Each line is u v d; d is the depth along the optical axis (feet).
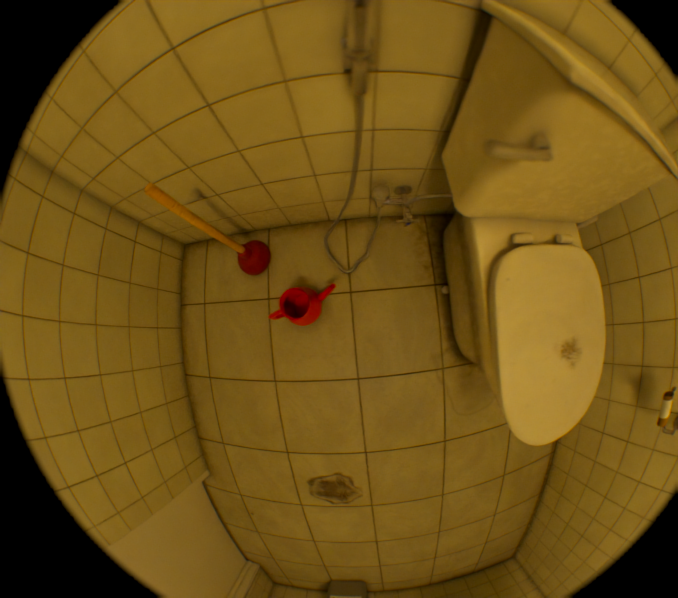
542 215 1.357
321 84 0.956
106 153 0.745
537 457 2.281
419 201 2.494
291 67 0.802
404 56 0.791
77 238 0.902
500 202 1.195
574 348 1.158
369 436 2.420
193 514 1.550
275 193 2.044
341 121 1.276
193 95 0.760
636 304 1.282
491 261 1.407
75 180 0.695
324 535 2.087
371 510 2.206
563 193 0.999
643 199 1.003
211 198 1.874
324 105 1.120
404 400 2.496
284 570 1.793
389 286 2.707
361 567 1.901
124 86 0.399
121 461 0.866
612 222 1.558
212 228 1.735
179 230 2.331
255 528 2.050
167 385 2.074
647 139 0.274
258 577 1.432
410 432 2.427
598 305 1.207
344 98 1.083
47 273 0.525
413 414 2.466
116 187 1.137
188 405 2.372
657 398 0.714
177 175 1.388
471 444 2.379
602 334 1.171
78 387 0.720
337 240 2.793
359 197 2.329
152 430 1.545
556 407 1.093
